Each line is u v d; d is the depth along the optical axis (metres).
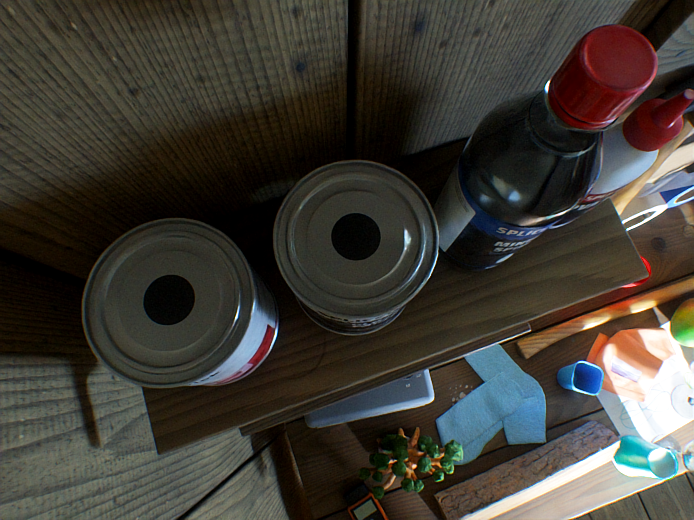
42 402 0.350
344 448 1.084
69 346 0.411
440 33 0.293
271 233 0.433
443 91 0.362
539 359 1.135
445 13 0.277
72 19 0.198
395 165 0.450
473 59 0.334
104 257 0.308
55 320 0.403
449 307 0.418
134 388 0.509
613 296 1.172
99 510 0.374
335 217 0.316
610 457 1.069
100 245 0.408
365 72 0.305
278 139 0.345
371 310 0.304
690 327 1.083
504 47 0.333
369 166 0.327
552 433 1.095
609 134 0.326
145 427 0.503
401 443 0.966
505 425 1.091
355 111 0.347
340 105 0.332
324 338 0.411
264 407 0.397
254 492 0.845
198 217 0.422
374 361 0.407
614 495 1.064
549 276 0.425
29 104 0.233
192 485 0.578
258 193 0.419
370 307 0.304
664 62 0.400
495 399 1.100
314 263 0.309
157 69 0.240
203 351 0.296
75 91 0.235
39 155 0.271
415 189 0.321
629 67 0.194
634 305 1.140
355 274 0.307
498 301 0.420
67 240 0.379
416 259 0.307
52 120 0.248
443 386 1.118
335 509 1.054
